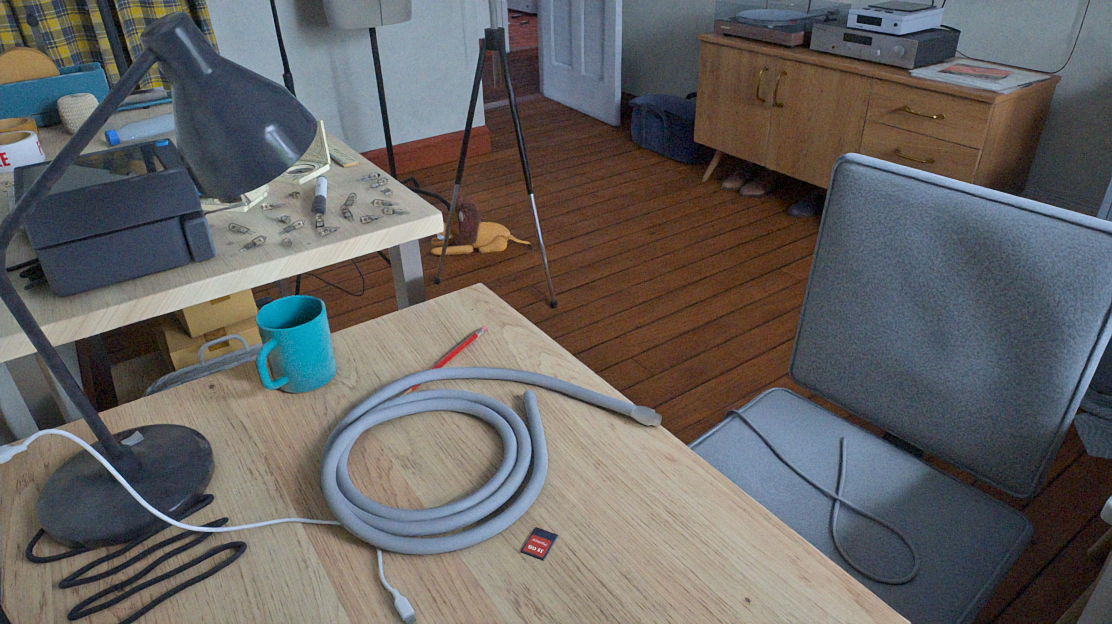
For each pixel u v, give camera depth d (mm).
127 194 837
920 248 1050
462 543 662
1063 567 1493
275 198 1112
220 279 898
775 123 2900
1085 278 900
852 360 1191
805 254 2759
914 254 1059
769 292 2518
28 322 616
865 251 1116
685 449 777
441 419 831
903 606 907
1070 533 1570
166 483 720
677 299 2494
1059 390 958
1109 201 1832
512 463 749
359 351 956
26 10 1801
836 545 990
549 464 763
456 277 2673
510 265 2744
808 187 3348
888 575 944
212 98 652
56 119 1504
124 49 1994
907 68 2461
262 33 3016
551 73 4644
